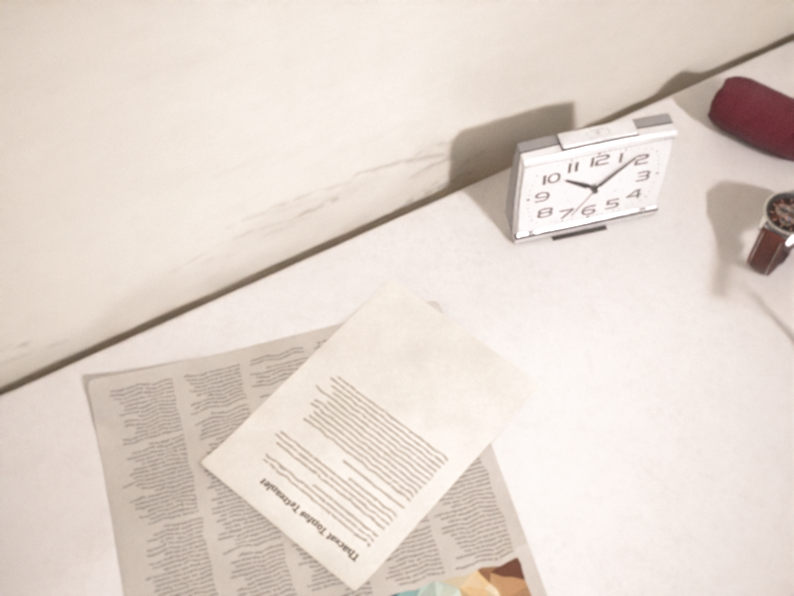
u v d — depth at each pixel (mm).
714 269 932
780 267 932
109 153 775
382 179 948
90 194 795
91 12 684
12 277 818
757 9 1035
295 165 880
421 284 929
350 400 871
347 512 822
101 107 742
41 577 802
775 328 900
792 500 823
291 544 811
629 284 925
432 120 922
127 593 794
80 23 685
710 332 900
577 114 1018
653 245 946
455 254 944
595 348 894
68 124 739
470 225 960
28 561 808
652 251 942
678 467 838
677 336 898
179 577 799
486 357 890
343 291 927
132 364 893
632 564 799
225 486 836
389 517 820
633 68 1008
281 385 880
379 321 909
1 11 653
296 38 782
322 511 823
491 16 864
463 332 902
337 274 936
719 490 828
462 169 994
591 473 837
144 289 901
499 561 801
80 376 888
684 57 1035
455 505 825
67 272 843
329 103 847
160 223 853
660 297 918
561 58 945
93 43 701
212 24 736
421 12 823
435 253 945
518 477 836
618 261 938
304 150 872
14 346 875
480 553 805
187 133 798
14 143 729
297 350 897
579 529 814
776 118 954
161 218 850
